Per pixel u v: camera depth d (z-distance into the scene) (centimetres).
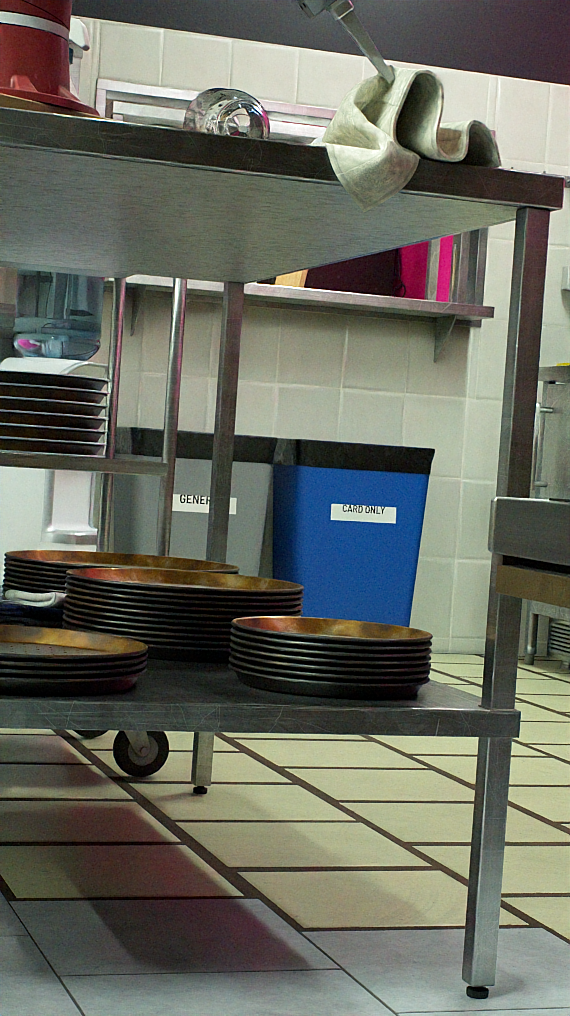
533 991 206.5
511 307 201.1
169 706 189.2
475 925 201.3
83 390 326.5
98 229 246.4
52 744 352.1
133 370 540.7
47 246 272.4
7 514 432.5
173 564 299.1
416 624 572.3
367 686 200.5
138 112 536.3
